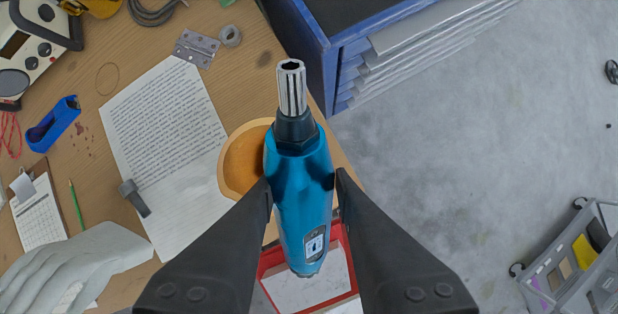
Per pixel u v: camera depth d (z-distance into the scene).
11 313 0.154
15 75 0.346
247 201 0.104
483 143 1.251
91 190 0.408
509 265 1.220
